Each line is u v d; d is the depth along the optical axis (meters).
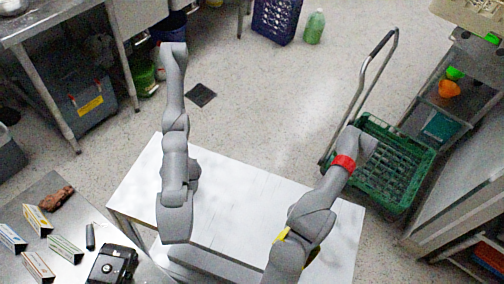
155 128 2.279
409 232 1.878
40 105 2.120
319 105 2.540
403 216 2.092
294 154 2.271
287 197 1.152
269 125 2.388
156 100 2.415
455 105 2.010
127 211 1.070
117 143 2.186
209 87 2.533
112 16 1.700
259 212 1.112
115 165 2.096
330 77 2.720
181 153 0.837
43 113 1.985
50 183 1.022
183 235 0.741
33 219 0.911
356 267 1.888
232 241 1.049
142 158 1.182
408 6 3.403
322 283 1.005
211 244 1.038
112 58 2.519
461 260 1.803
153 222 1.059
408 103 2.642
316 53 2.867
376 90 2.688
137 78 2.224
